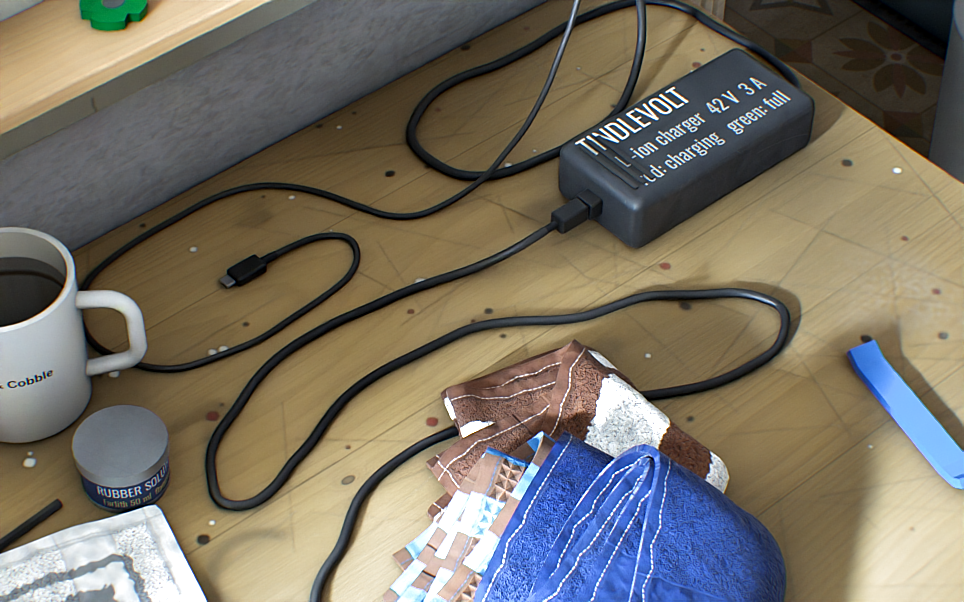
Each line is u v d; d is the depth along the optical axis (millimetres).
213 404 1184
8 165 1198
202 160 1308
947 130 2292
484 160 1329
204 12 1092
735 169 1288
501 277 1255
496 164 1302
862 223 1289
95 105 1173
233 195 1306
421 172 1321
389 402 1185
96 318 1231
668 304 1240
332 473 1149
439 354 1211
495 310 1236
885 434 1168
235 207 1298
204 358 1204
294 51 1308
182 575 1094
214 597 1090
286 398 1187
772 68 1394
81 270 1260
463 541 1079
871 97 2740
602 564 1032
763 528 1072
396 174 1319
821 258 1267
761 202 1302
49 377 1132
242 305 1239
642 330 1225
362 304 1239
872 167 1325
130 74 1177
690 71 1391
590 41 1413
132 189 1281
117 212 1283
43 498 1136
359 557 1108
